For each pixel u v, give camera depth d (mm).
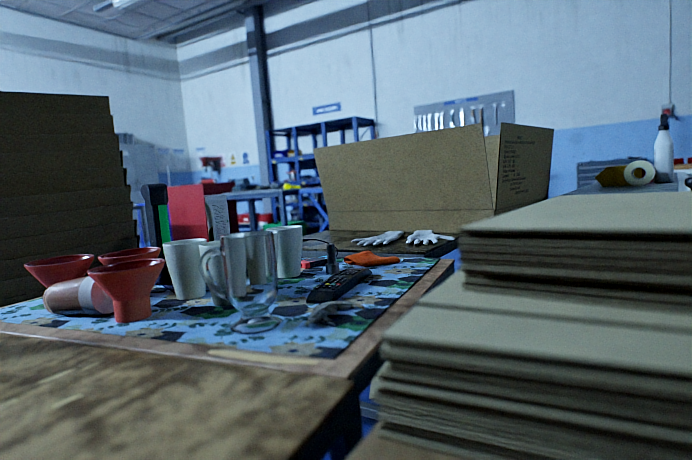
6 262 1599
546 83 5662
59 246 1747
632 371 250
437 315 361
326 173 1745
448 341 304
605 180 1658
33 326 735
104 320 730
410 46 6535
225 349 561
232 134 8659
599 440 268
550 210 491
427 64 6438
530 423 288
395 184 1548
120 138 7709
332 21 7159
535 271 363
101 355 574
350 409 437
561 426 278
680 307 317
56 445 369
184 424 387
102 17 7301
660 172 1613
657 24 4995
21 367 553
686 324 293
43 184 1707
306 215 7977
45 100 1707
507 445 292
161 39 8739
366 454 325
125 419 404
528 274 366
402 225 1582
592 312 331
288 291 831
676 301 316
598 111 5407
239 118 8505
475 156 1323
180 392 450
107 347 612
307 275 962
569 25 5443
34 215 1654
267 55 7941
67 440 376
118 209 1907
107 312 757
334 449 461
